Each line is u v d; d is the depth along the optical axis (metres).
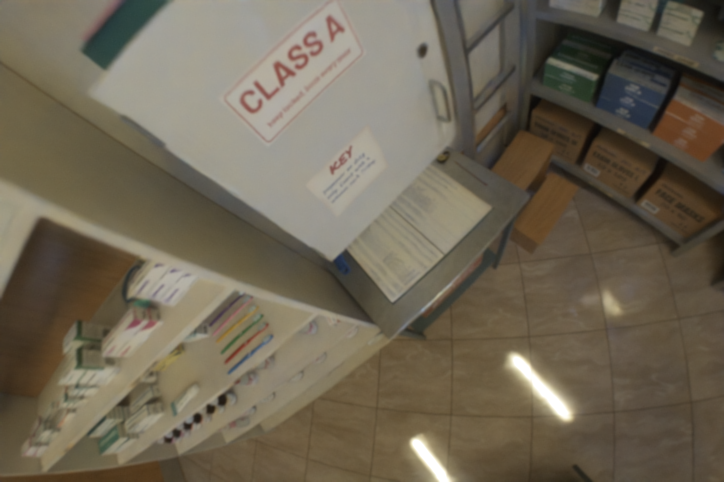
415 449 1.135
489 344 1.188
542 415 0.900
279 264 0.681
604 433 0.700
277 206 0.450
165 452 0.949
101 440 0.757
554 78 0.919
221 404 0.929
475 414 1.073
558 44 1.009
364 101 0.405
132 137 0.492
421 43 0.383
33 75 0.332
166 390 0.794
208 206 0.604
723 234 0.617
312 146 0.411
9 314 0.511
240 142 0.348
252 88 0.310
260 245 0.685
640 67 0.593
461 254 0.735
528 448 0.864
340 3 0.289
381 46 0.356
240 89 0.304
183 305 0.466
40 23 0.294
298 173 0.430
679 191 0.633
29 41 0.300
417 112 0.481
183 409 0.725
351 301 1.014
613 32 0.528
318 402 1.521
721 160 0.447
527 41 0.855
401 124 0.479
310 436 1.441
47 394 0.675
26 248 0.463
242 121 0.331
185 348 0.828
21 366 0.612
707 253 0.659
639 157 0.775
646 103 0.603
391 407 1.304
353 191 0.525
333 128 0.409
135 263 0.630
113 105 0.244
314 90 0.353
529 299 1.164
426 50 0.399
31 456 0.542
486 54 0.857
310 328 0.896
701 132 0.454
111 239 0.273
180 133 0.301
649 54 0.649
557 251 1.165
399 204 0.900
